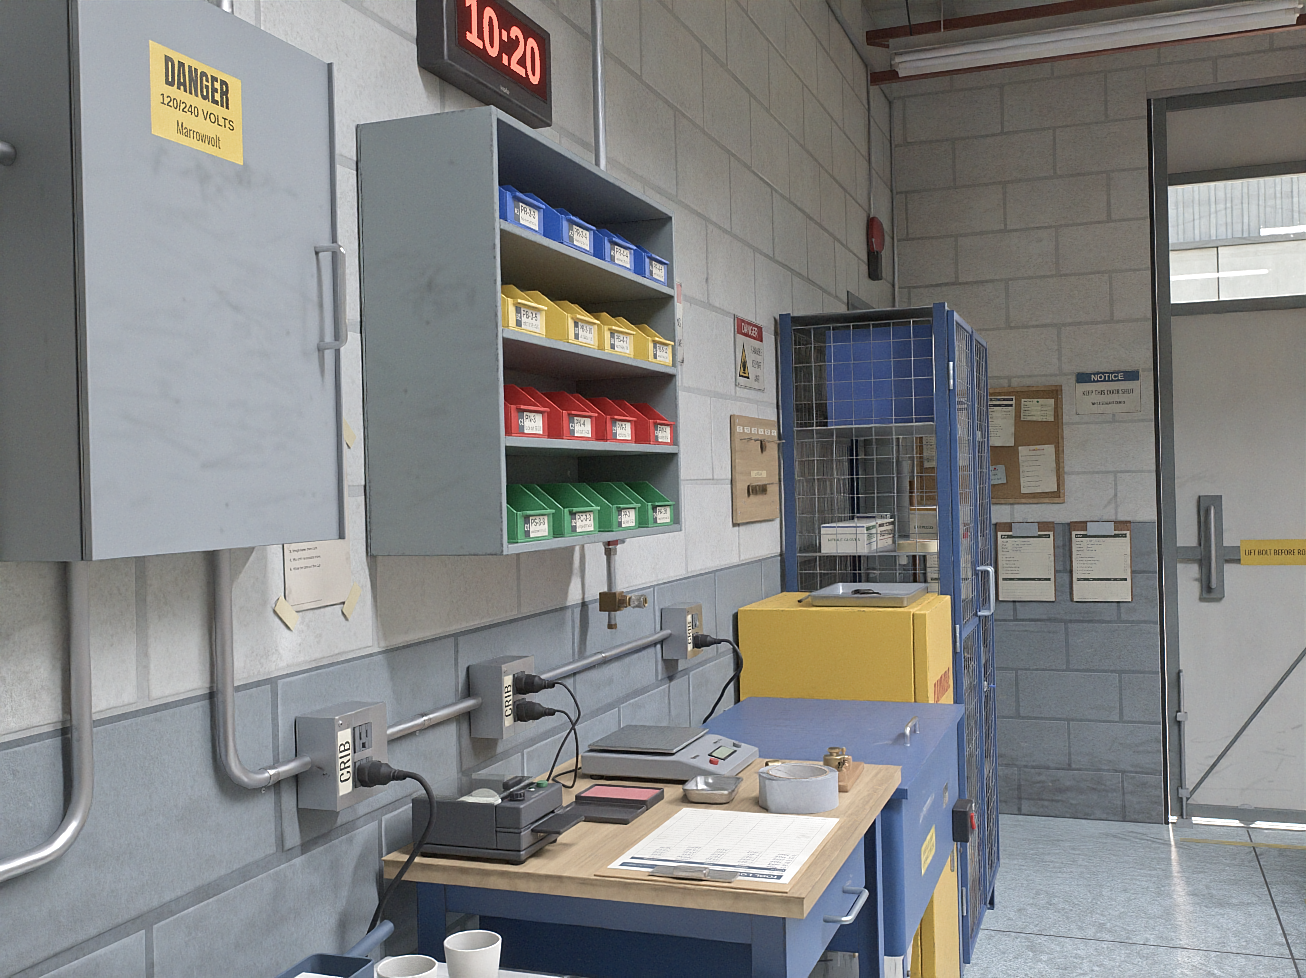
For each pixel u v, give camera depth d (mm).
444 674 1728
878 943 1922
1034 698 5175
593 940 1569
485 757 1832
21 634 1066
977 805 3616
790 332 3414
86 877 1127
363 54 1575
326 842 1468
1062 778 5141
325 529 1306
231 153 1179
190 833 1254
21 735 1066
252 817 1343
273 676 1383
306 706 1434
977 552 3673
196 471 1125
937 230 5291
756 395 3250
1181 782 4976
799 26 3794
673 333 2088
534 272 1816
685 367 2723
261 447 1211
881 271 4791
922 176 5310
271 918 1369
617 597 2157
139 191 1068
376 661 1571
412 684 1649
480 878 1506
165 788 1223
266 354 1222
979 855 3672
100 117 1028
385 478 1543
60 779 1102
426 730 1680
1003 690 5219
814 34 3993
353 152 1549
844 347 3425
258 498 1206
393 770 1425
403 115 1661
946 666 3129
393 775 1421
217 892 1290
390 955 1584
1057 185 5125
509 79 1849
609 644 2286
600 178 1810
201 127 1141
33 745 1076
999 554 5203
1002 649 5217
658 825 1657
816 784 1709
